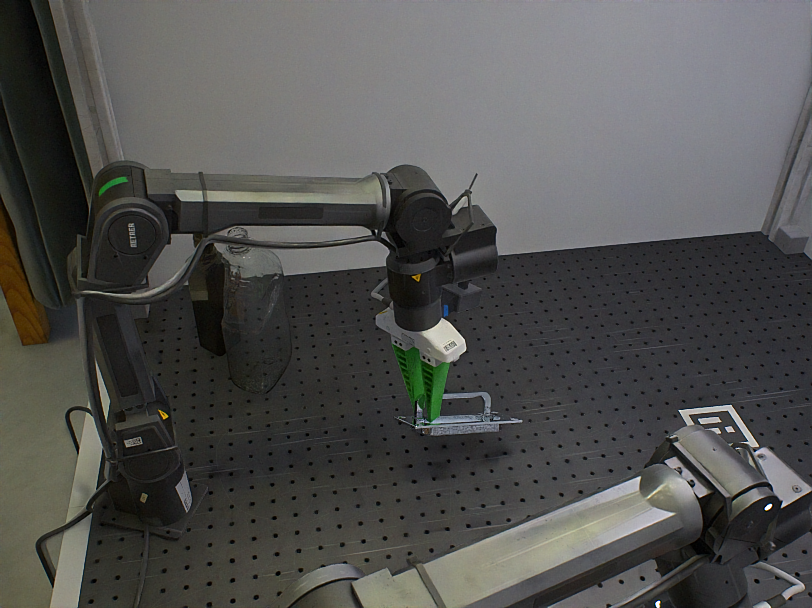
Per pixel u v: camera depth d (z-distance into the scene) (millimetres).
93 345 721
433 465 1007
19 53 1763
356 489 978
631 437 1056
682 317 1257
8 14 1708
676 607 594
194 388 1113
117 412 880
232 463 1005
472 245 834
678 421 1075
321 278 1328
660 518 500
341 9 1084
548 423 1069
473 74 1177
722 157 1350
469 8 1116
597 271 1356
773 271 1363
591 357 1178
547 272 1351
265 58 1106
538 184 1315
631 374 1149
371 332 1217
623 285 1324
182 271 708
